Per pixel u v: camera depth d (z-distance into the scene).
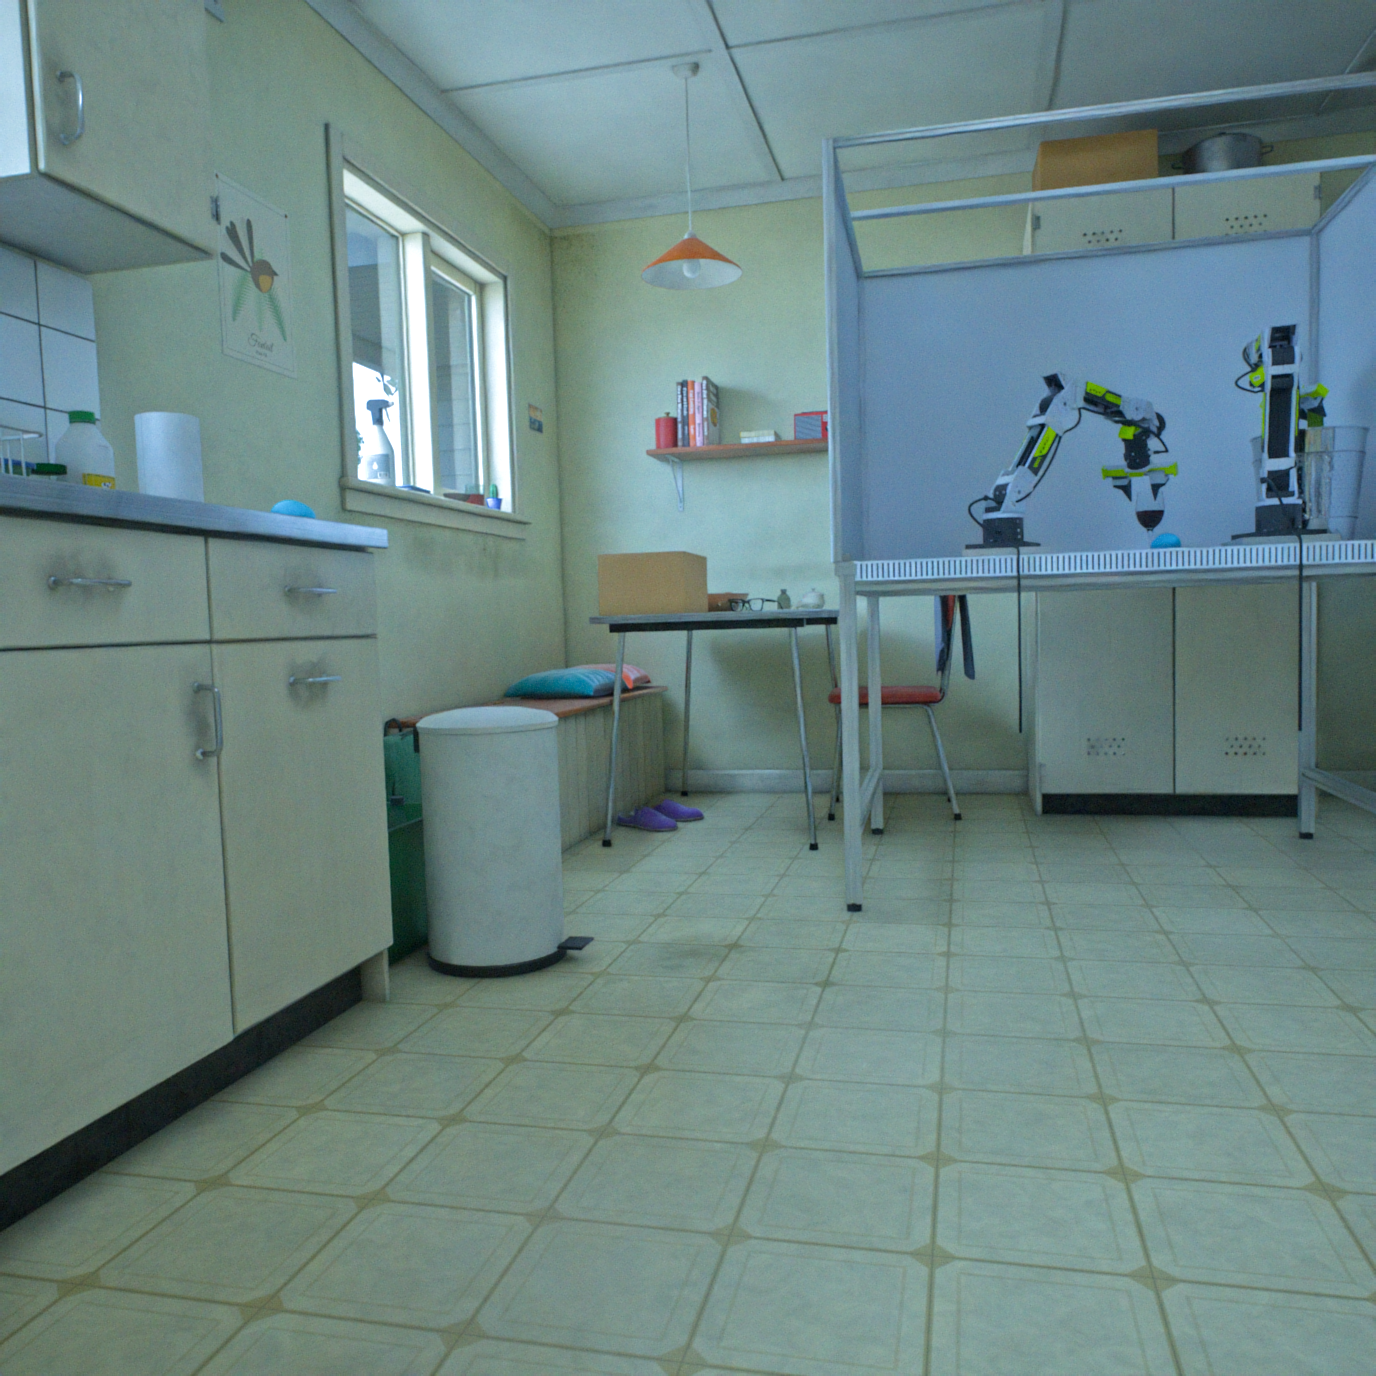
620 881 3.141
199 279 2.564
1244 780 3.759
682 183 4.467
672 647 4.759
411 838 2.462
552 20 3.236
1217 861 3.162
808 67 3.558
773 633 4.654
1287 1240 1.268
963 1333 1.122
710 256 3.430
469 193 3.981
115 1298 1.226
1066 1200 1.369
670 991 2.191
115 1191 1.464
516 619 4.343
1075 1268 1.227
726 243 4.584
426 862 2.377
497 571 4.173
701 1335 1.131
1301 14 3.330
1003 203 3.060
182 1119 1.676
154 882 1.536
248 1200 1.430
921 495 3.640
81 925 1.409
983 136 4.113
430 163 3.691
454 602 3.818
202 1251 1.314
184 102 2.054
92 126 1.835
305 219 2.982
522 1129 1.608
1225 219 3.652
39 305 2.108
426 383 3.725
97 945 1.434
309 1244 1.322
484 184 4.107
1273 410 2.549
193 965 1.611
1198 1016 1.970
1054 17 3.285
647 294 4.676
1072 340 3.508
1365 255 2.966
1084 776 3.878
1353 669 4.156
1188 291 3.427
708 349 4.633
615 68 3.509
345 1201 1.420
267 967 1.780
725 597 4.250
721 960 2.381
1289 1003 2.021
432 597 3.661
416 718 3.382
